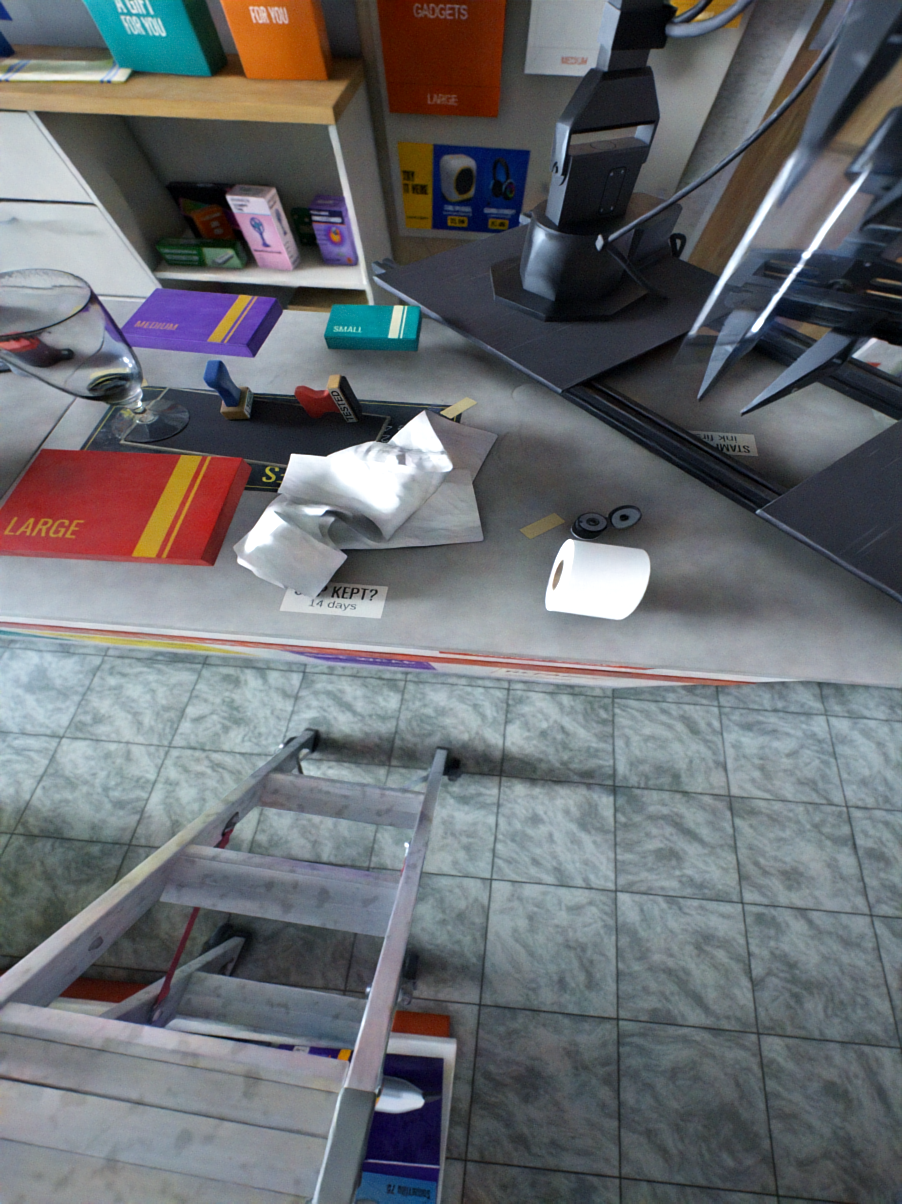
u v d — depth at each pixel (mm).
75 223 1167
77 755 1141
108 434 459
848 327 272
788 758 1153
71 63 964
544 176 1189
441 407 481
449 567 392
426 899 1011
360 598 378
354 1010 714
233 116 908
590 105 352
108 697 1208
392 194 1276
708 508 424
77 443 454
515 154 1146
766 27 911
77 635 817
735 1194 814
